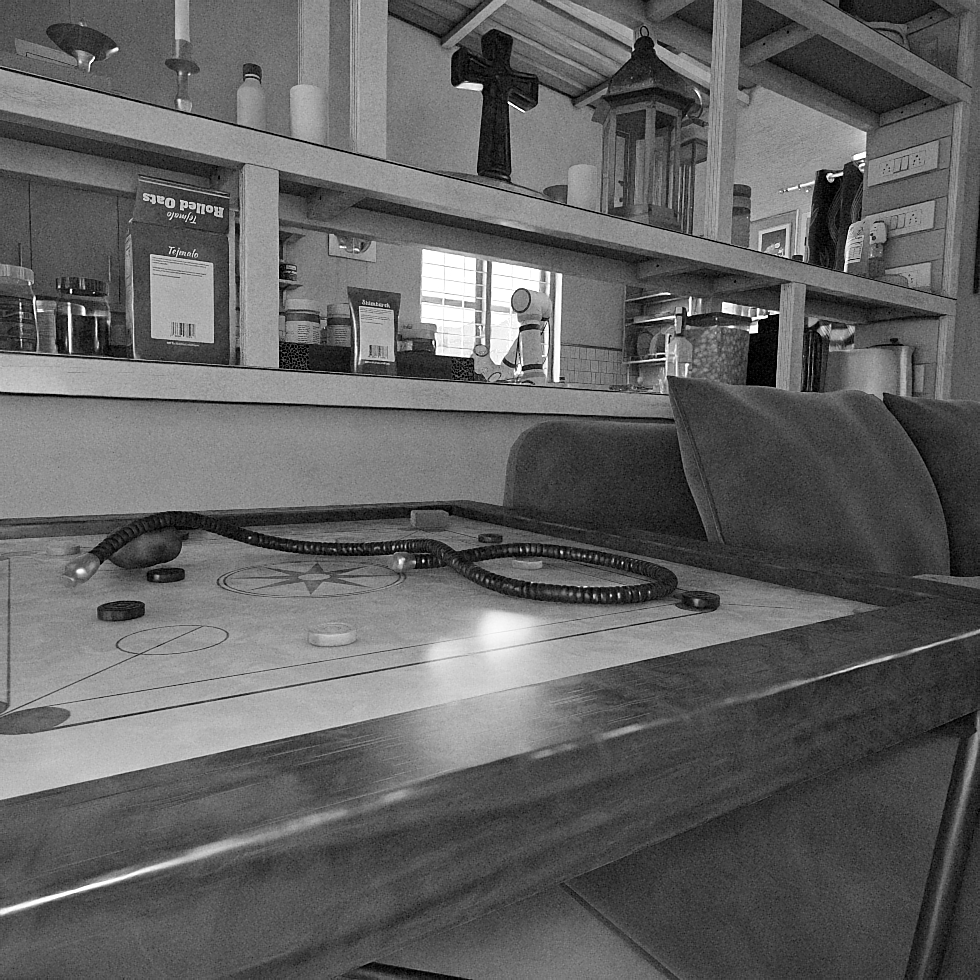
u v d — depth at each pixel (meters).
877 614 0.502
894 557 1.256
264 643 0.466
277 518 1.027
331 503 1.238
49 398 1.002
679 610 0.576
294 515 1.040
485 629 0.509
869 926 0.684
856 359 2.168
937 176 2.274
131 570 0.688
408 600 0.591
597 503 1.205
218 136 1.058
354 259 4.949
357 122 1.177
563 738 0.288
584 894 1.057
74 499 1.027
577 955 1.083
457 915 0.259
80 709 0.352
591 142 5.997
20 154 1.143
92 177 1.199
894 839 0.665
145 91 4.181
